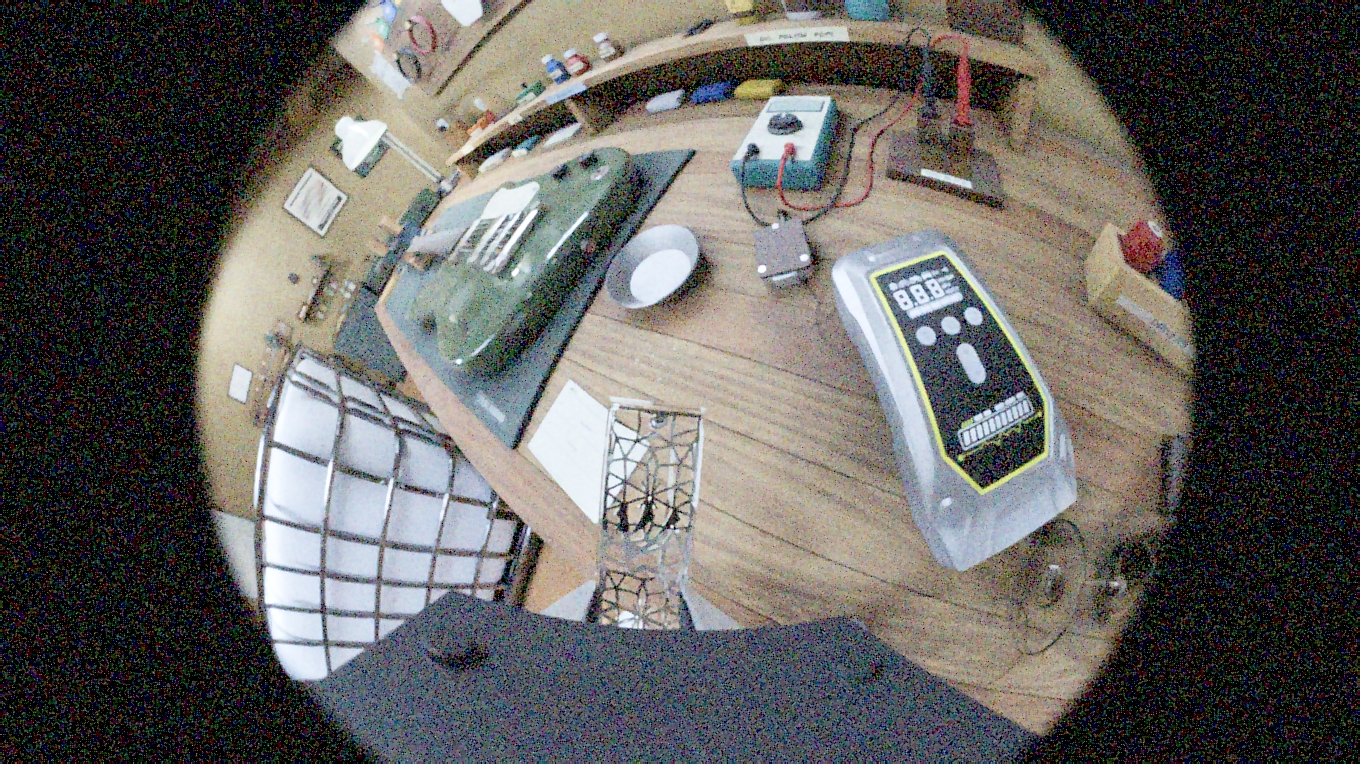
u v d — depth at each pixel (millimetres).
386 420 841
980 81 211
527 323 313
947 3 115
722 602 188
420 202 1970
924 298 161
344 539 526
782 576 182
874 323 172
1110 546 81
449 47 386
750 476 214
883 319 167
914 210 233
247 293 921
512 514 1156
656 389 263
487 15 307
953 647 119
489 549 1062
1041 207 177
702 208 322
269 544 333
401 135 1723
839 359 219
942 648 121
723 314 266
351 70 876
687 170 361
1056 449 99
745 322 256
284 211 1027
